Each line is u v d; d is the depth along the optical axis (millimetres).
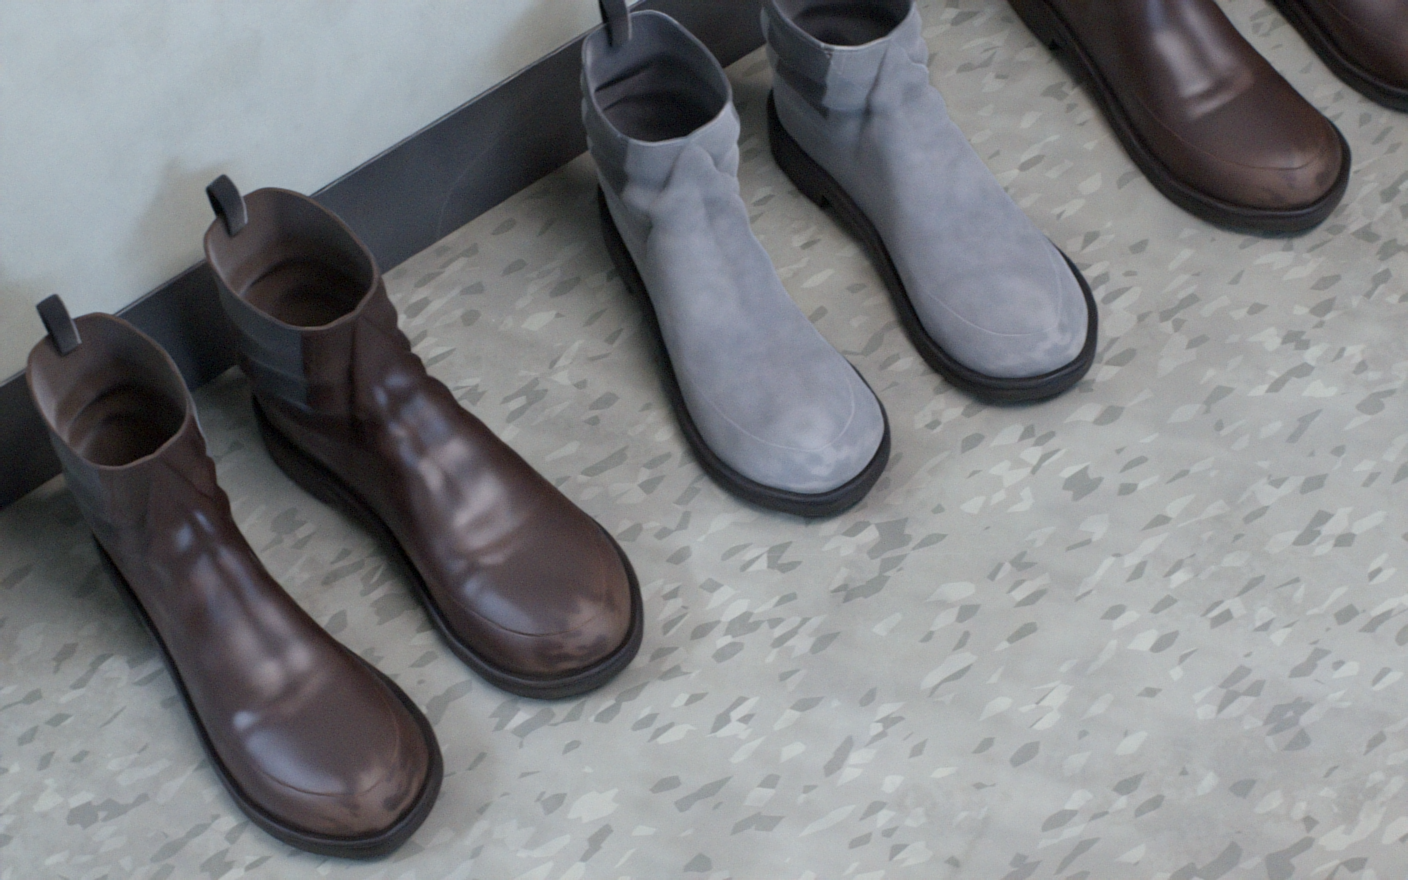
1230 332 1730
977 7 1890
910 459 1698
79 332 1575
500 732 1620
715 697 1621
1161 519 1662
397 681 1643
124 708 1648
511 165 1811
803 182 1801
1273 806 1555
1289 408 1696
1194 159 1759
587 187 1831
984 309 1696
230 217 1596
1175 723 1588
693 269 1676
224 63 1599
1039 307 1693
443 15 1684
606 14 1686
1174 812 1558
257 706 1577
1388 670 1595
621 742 1610
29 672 1666
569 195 1829
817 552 1668
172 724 1639
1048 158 1815
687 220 1666
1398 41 1788
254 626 1582
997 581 1648
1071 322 1696
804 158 1784
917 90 1698
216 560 1572
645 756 1604
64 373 1591
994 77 1855
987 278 1705
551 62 1767
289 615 1589
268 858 1587
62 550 1711
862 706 1610
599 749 1609
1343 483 1665
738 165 1831
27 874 1593
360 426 1621
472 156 1782
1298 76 1836
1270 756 1572
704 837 1574
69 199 1595
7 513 1729
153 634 1638
